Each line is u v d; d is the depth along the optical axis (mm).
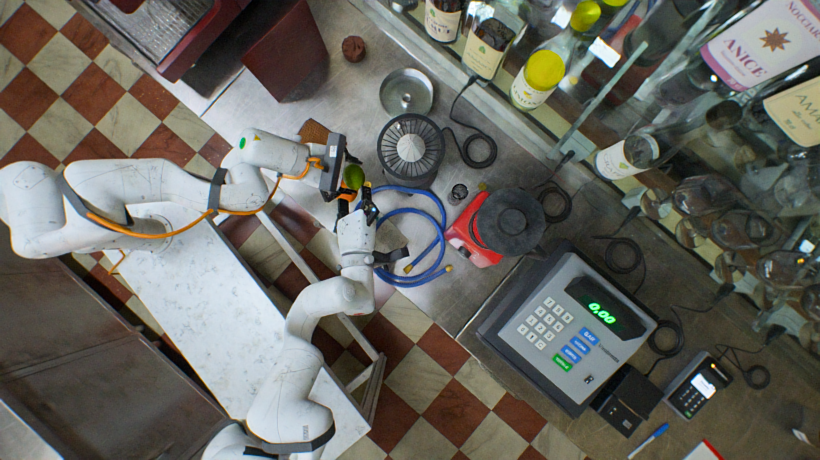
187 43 1116
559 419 1179
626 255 1208
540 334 1074
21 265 1763
